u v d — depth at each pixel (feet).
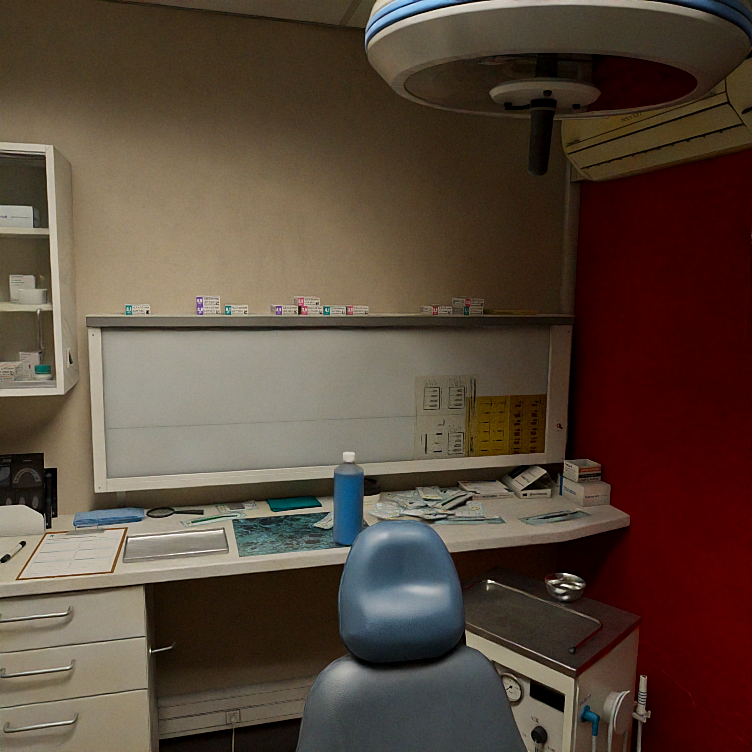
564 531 6.662
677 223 6.364
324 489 7.622
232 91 6.808
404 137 7.342
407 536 3.173
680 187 6.313
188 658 7.455
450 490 7.754
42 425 6.739
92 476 6.931
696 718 6.255
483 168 7.631
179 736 7.359
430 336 7.326
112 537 6.270
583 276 7.889
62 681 5.593
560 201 7.940
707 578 6.091
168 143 6.711
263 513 7.020
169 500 7.174
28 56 6.284
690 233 6.203
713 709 6.047
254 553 5.978
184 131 6.736
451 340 7.397
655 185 6.647
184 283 6.927
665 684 6.662
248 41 6.786
